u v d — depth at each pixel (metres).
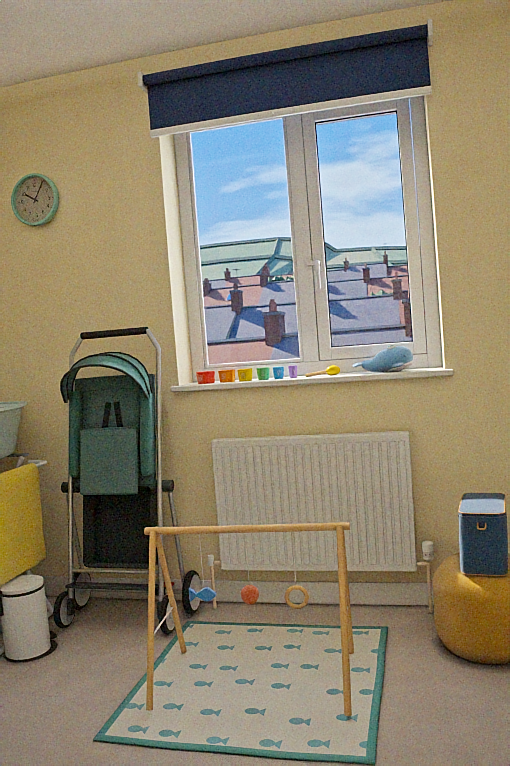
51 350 2.858
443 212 2.424
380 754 1.633
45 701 2.012
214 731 1.784
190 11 2.319
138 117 2.685
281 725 1.790
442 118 2.399
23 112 2.811
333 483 2.508
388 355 2.518
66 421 2.866
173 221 2.779
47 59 2.601
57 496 2.904
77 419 2.612
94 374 2.816
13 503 2.398
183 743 1.736
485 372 2.429
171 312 2.711
